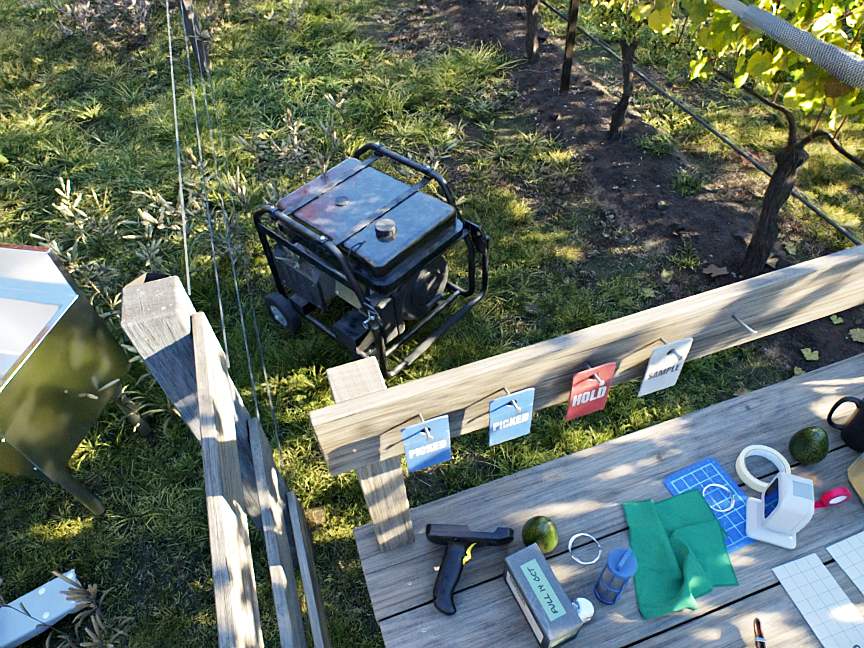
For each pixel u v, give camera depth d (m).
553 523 1.081
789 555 1.097
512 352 0.793
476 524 1.172
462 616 1.059
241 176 3.401
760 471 1.212
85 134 3.898
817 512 1.148
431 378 0.771
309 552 1.633
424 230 2.091
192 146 3.797
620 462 1.244
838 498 1.149
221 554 0.799
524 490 1.214
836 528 1.125
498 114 3.832
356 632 1.825
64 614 1.776
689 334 0.878
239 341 2.578
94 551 2.039
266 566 1.978
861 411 1.175
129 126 3.986
